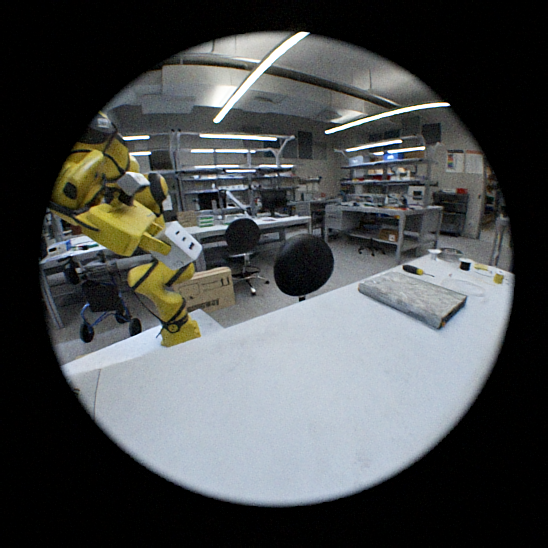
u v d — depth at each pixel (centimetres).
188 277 83.7
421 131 530.3
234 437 35.5
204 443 34.3
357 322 67.2
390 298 73.4
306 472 29.2
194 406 41.7
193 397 43.9
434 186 523.3
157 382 47.7
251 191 362.2
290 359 54.0
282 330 65.6
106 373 49.5
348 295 84.5
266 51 296.6
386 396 41.3
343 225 430.4
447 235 525.9
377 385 44.2
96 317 227.7
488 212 617.2
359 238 528.3
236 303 248.3
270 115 599.3
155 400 42.8
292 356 54.9
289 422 38.0
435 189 530.2
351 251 424.1
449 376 43.2
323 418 38.3
